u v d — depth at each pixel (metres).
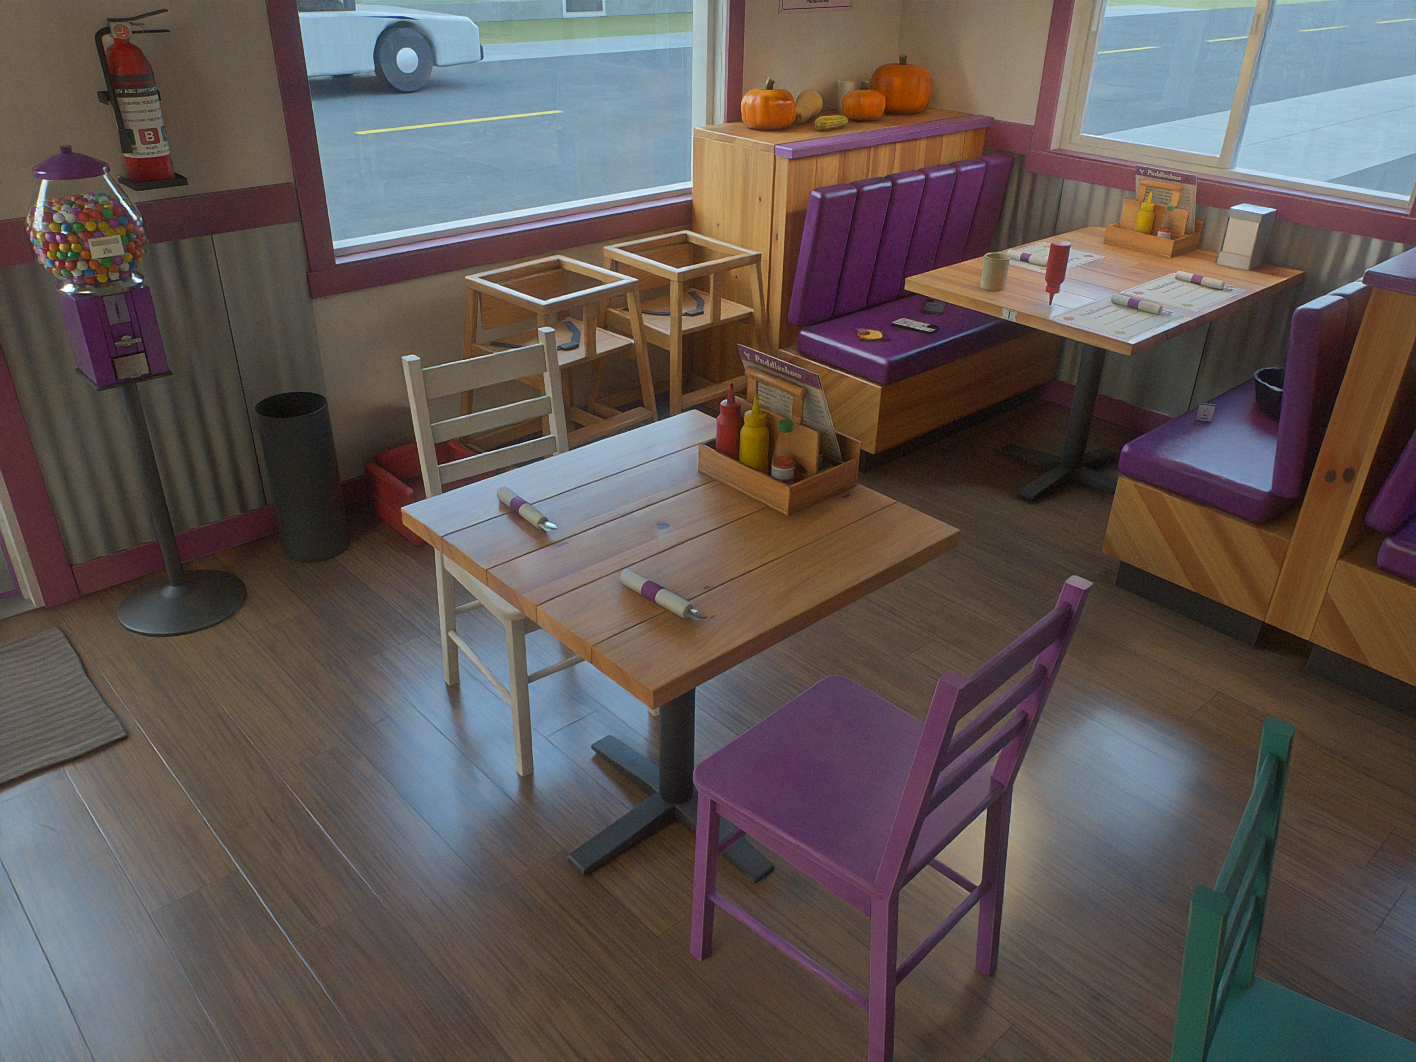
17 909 2.180
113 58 2.642
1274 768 1.353
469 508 2.112
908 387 3.859
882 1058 1.830
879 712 2.055
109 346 2.671
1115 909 2.239
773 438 2.189
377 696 2.791
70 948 2.101
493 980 2.059
